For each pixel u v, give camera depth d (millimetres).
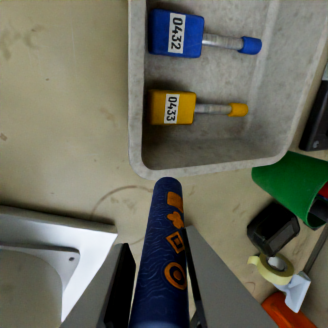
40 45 136
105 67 156
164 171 156
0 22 124
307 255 469
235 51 190
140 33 112
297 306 390
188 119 184
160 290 61
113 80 162
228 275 53
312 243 452
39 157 164
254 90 214
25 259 167
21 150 157
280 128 201
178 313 57
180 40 153
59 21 135
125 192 209
